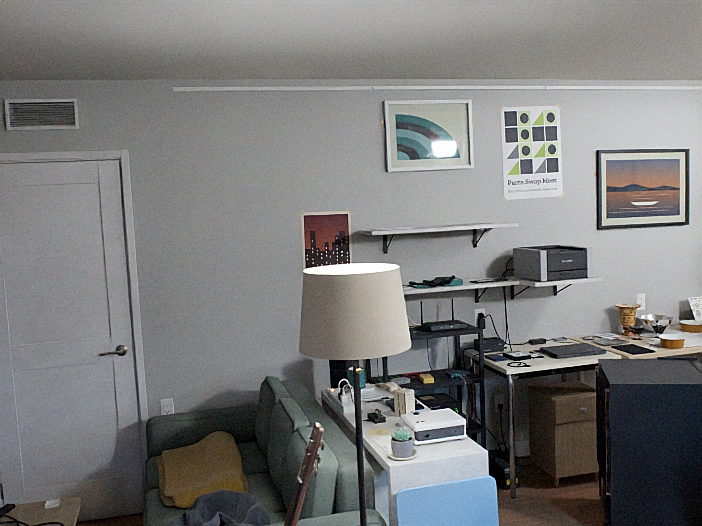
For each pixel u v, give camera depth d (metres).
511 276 4.511
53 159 3.766
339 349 2.079
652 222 4.793
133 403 3.974
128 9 2.487
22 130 3.715
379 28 2.953
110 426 3.955
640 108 4.710
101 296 3.891
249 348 4.125
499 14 2.807
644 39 3.401
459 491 2.573
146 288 3.945
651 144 4.754
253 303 4.112
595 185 4.661
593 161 4.644
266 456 3.529
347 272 2.378
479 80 4.386
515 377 3.971
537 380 4.652
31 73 3.529
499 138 4.451
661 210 4.805
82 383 3.898
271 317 4.147
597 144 4.642
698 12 2.901
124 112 3.845
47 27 2.669
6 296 3.761
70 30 2.732
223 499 2.920
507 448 4.626
